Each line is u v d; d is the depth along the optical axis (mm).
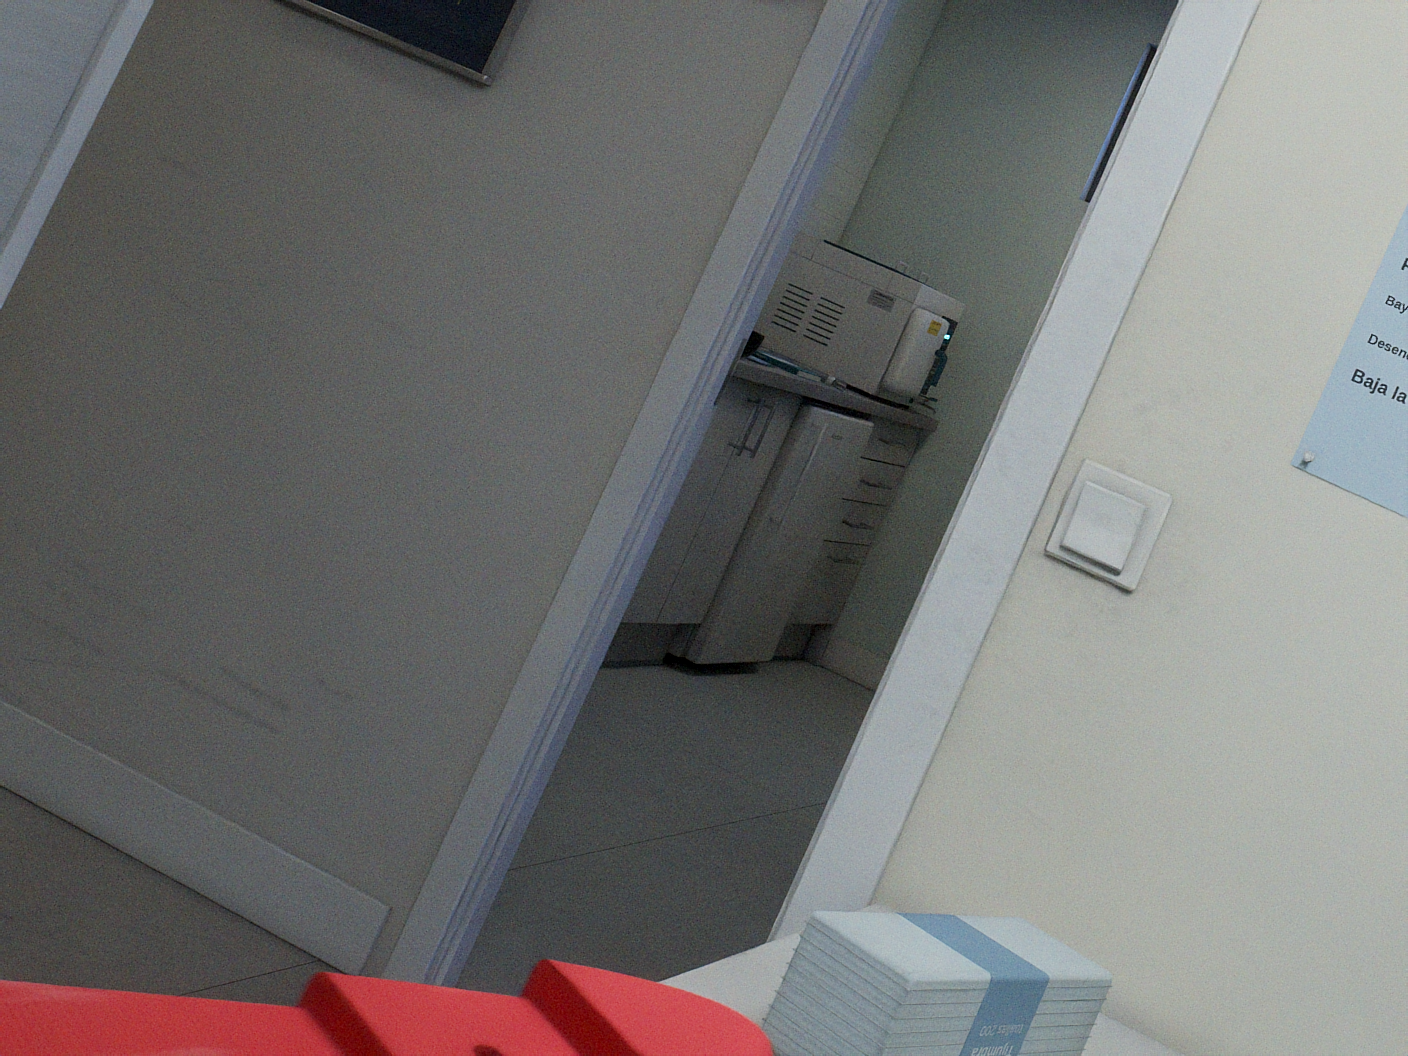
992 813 1709
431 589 3144
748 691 6176
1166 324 1762
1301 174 1767
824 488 6420
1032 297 7208
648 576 5614
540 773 3083
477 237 3239
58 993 83
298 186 3307
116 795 3153
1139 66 7324
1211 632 1707
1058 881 1690
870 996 1250
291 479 3215
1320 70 1781
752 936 3982
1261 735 1685
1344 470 1713
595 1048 94
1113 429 1753
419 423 3197
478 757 3082
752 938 3970
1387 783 1662
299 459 3219
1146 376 1756
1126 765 1699
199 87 3370
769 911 4179
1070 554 1731
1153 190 1772
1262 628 1701
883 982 1249
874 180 7385
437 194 3264
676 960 3678
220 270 3302
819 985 1269
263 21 3373
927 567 7092
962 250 7282
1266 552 1712
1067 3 7389
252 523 3212
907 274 7299
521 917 3567
